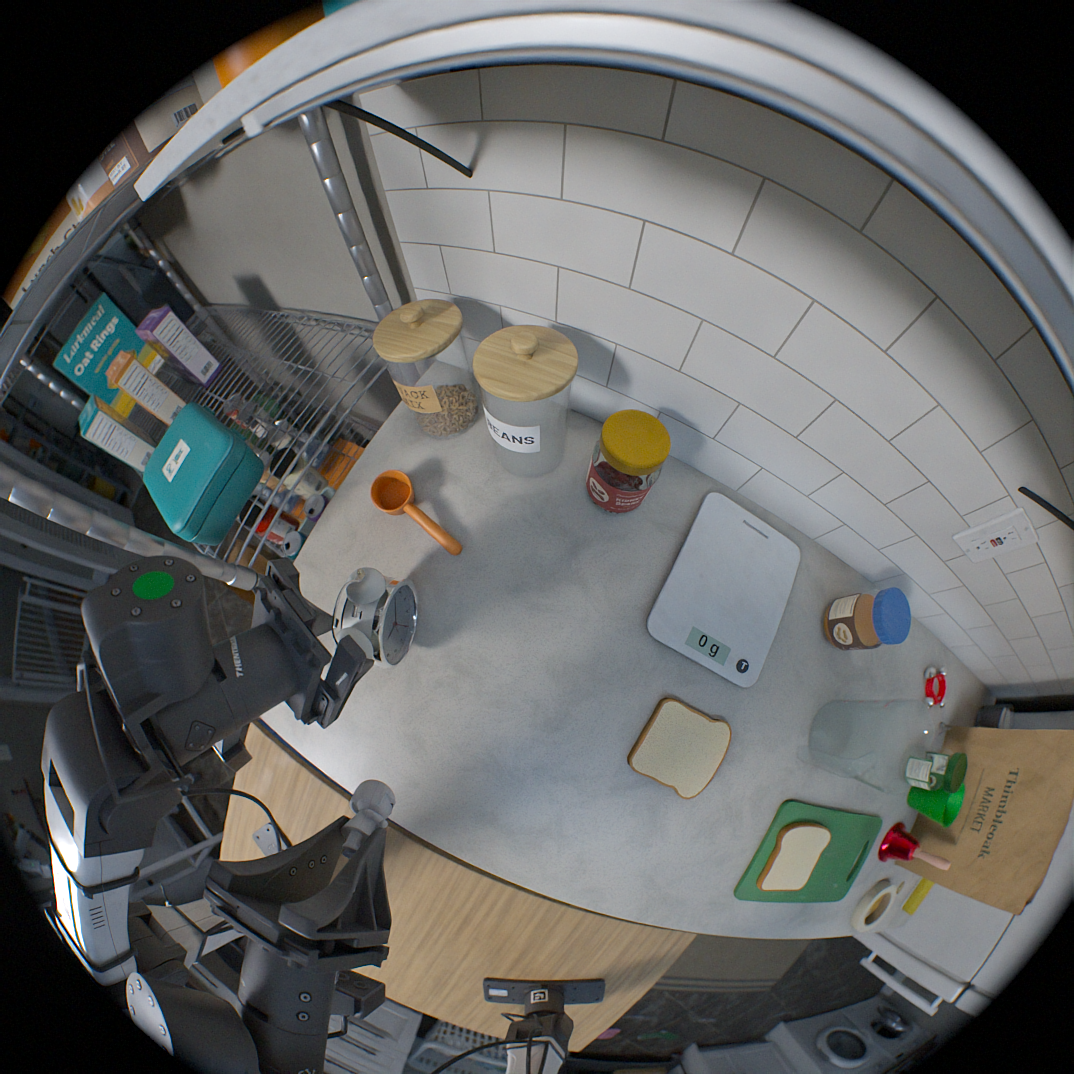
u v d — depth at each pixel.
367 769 0.373
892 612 0.316
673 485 0.466
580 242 0.236
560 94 0.100
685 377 0.337
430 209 0.236
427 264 0.316
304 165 0.173
